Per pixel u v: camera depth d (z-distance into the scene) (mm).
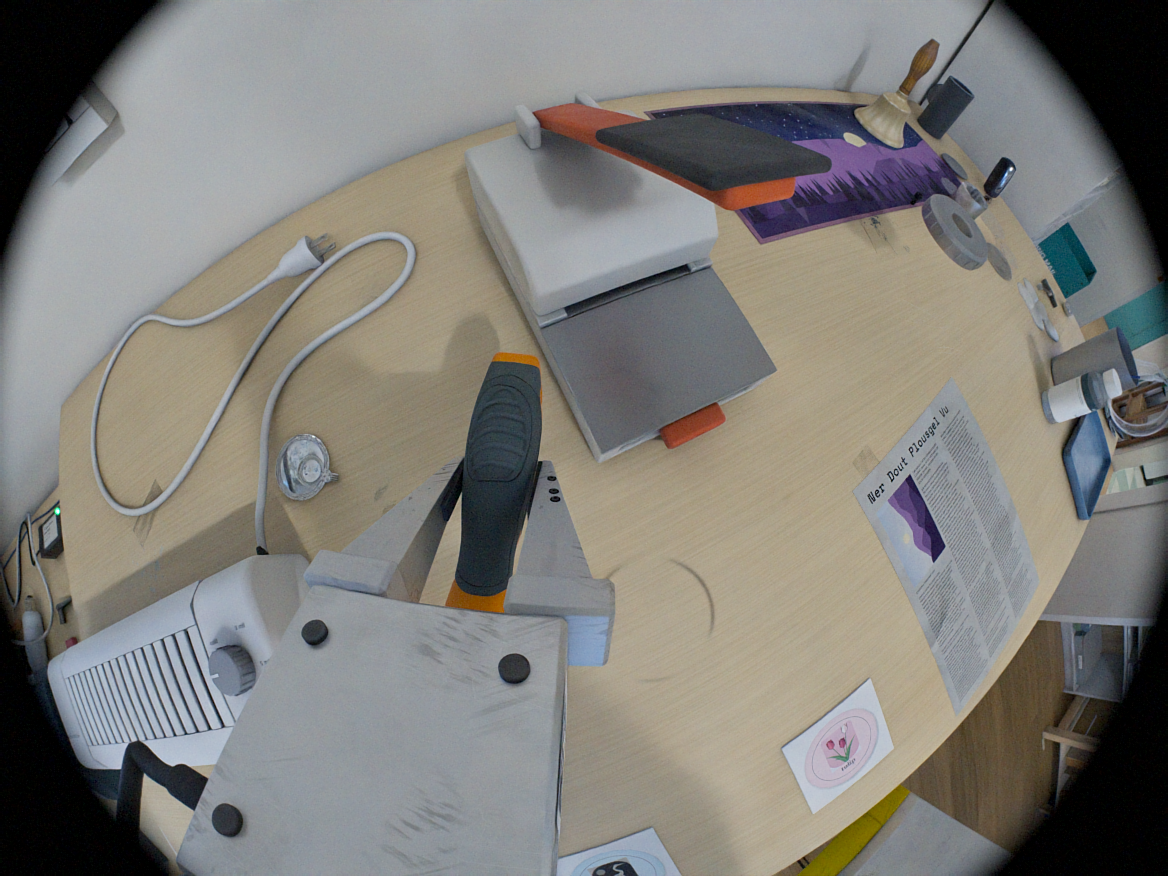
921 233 310
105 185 134
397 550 106
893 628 218
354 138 259
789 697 208
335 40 169
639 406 214
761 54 312
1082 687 790
